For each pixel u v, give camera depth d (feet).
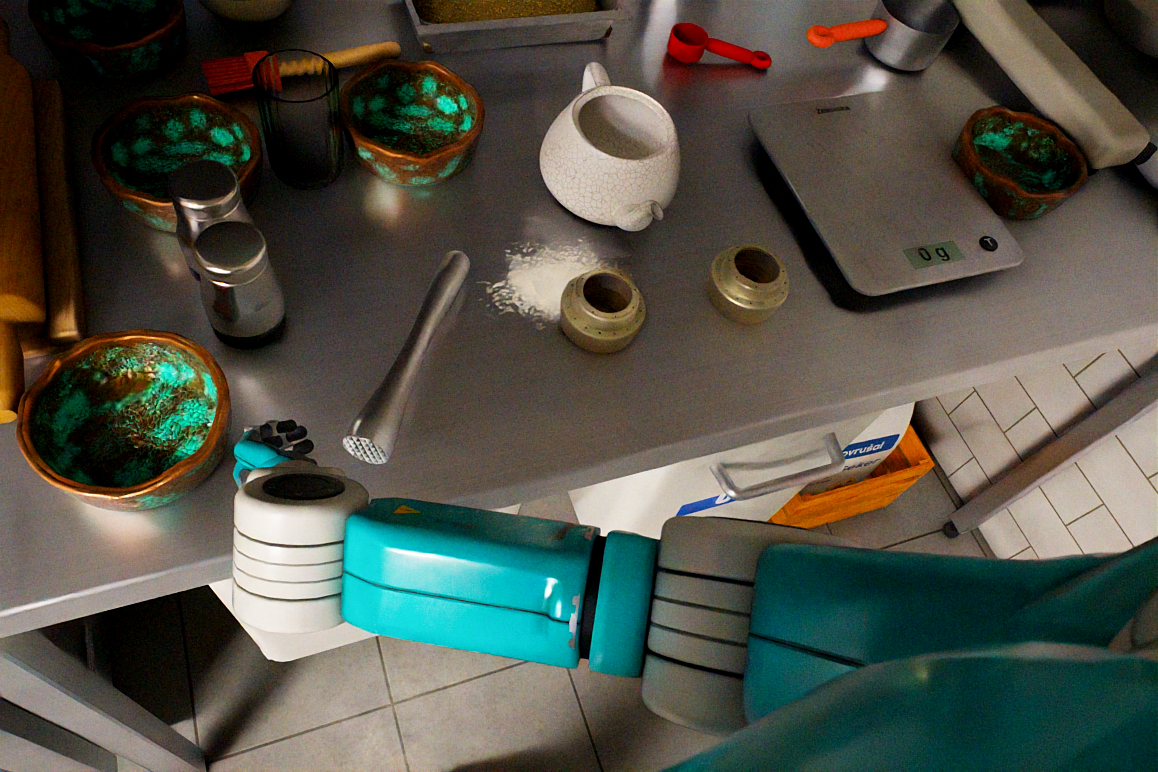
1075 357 2.650
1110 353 4.452
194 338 2.092
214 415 1.962
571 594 1.092
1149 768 0.198
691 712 0.956
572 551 1.116
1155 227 2.898
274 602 1.161
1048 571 0.589
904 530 5.535
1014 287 2.636
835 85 3.042
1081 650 0.266
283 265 2.249
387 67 2.529
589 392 2.187
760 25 3.166
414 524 1.156
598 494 3.277
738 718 0.932
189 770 3.823
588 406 2.164
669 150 2.334
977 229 2.643
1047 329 2.562
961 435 5.597
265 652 3.050
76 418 1.915
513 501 2.095
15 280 1.884
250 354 2.092
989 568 0.633
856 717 0.276
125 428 1.919
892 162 2.751
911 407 4.882
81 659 3.604
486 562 1.112
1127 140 2.820
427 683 4.575
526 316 2.285
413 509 1.213
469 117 2.571
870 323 2.464
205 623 4.561
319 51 2.714
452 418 2.085
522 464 2.048
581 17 2.804
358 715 4.438
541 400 2.152
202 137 2.410
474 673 4.641
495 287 2.320
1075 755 0.210
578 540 1.138
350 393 2.078
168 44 2.504
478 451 2.048
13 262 1.905
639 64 2.931
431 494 1.971
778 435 2.338
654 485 2.813
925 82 3.137
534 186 2.545
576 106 2.365
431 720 4.480
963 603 0.634
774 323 2.407
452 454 2.033
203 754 4.090
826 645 0.773
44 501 1.824
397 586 1.138
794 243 2.588
